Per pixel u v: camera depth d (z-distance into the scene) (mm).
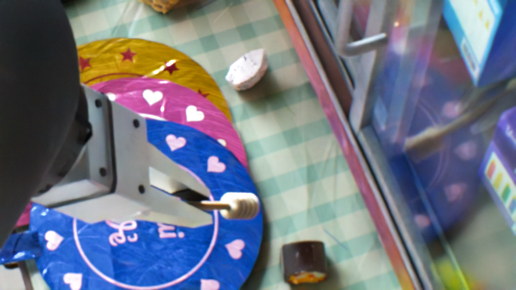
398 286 1260
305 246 1259
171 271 1273
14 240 1303
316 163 1334
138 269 1277
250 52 1368
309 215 1306
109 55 1413
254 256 1276
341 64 934
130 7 1446
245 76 1362
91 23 1439
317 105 1367
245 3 1437
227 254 1278
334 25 935
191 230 1293
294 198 1316
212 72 1397
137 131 862
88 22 1440
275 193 1321
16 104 618
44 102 635
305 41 951
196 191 957
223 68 1398
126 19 1438
